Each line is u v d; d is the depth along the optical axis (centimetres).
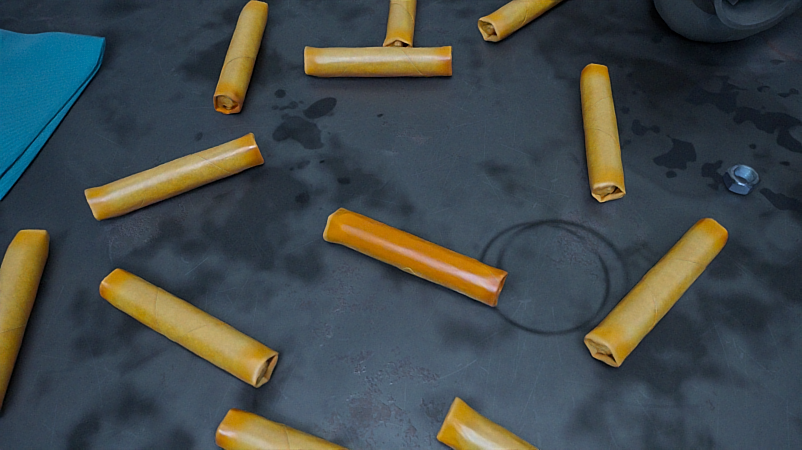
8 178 46.8
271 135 49.3
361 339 38.9
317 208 44.9
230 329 37.2
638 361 37.6
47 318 40.3
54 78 52.6
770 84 51.2
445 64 51.0
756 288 40.3
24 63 53.4
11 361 37.3
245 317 40.0
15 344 37.8
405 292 40.7
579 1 58.3
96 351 38.8
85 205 45.6
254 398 36.8
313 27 57.1
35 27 58.1
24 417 36.5
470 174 46.4
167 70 54.1
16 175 47.0
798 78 51.6
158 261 42.6
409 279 41.3
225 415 36.3
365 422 35.8
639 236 42.8
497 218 44.0
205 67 54.2
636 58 53.5
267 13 56.3
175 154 48.3
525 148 47.8
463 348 38.3
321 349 38.5
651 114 49.5
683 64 52.9
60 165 48.0
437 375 37.4
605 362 36.9
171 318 37.4
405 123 49.7
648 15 56.9
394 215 44.4
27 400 37.1
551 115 49.8
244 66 51.1
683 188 45.2
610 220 43.7
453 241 43.0
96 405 36.8
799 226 43.0
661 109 49.8
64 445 35.5
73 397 37.1
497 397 36.5
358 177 46.5
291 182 46.4
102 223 44.6
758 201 44.3
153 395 37.1
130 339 39.3
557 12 57.5
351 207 44.9
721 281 40.6
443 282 39.4
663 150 47.3
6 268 39.8
